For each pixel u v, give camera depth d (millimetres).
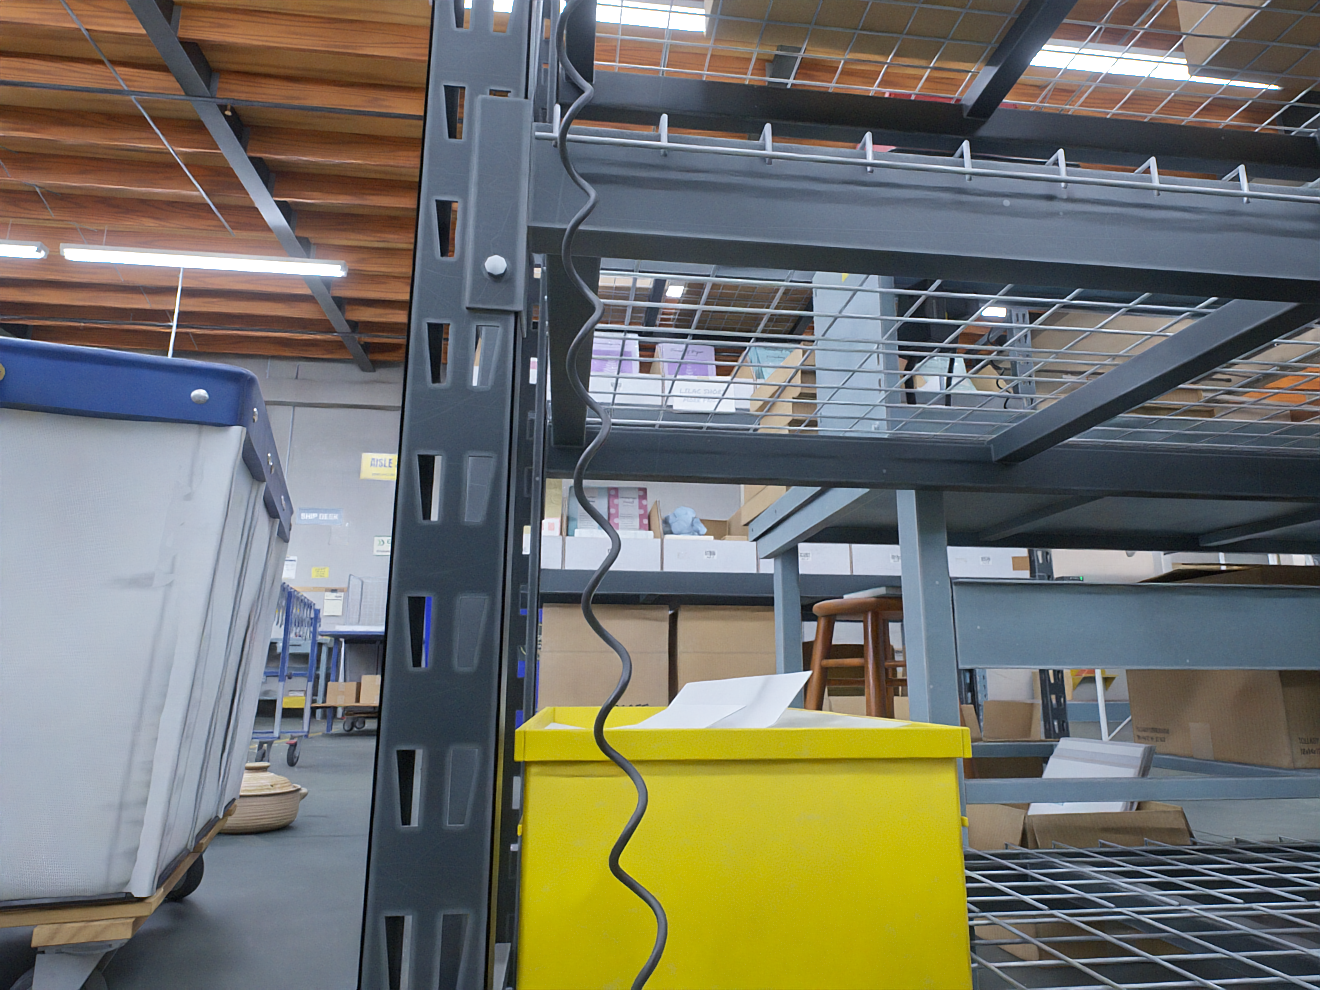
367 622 10271
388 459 10737
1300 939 681
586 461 413
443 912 400
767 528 1859
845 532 2074
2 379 911
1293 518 1896
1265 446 1242
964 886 440
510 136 491
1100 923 1212
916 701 1151
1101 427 1104
